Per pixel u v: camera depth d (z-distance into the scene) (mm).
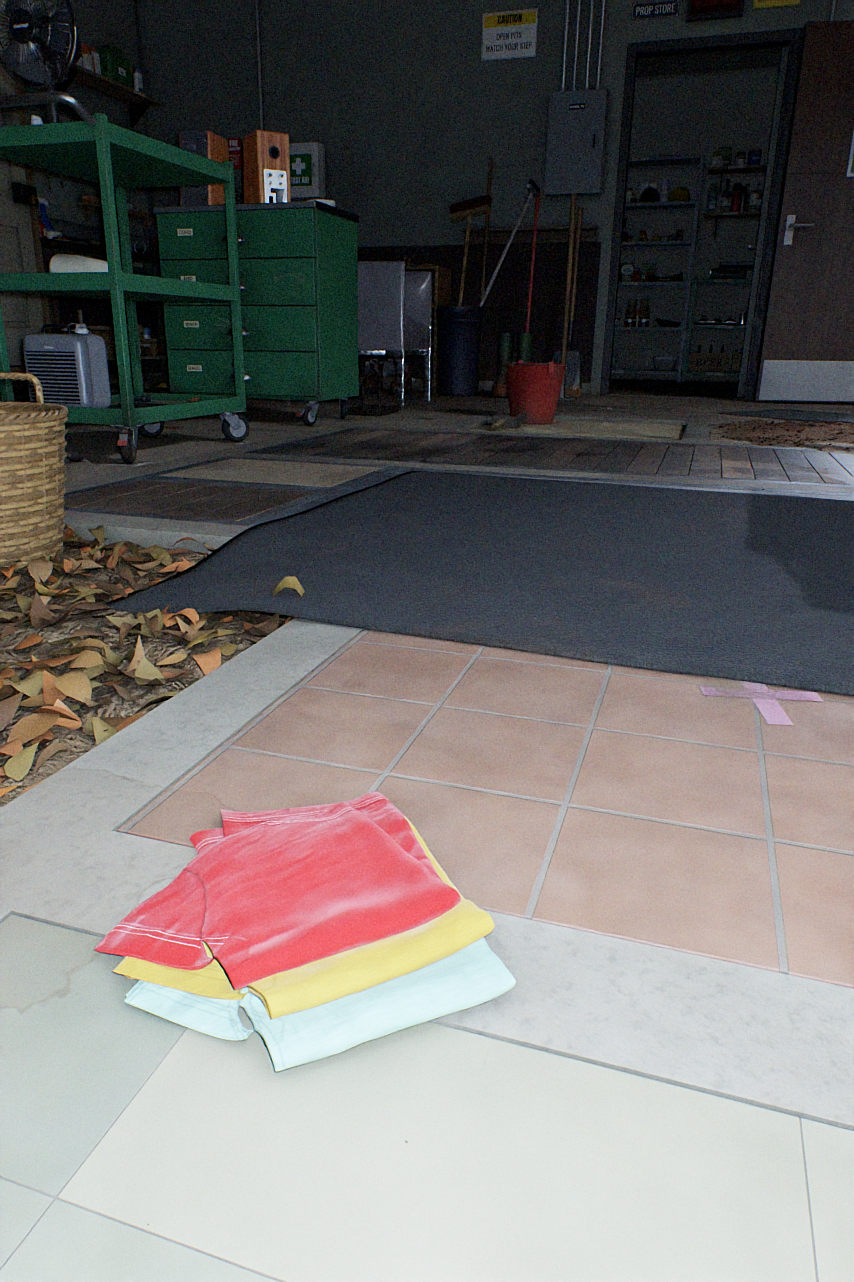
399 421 3881
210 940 492
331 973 460
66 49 2319
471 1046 446
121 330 2331
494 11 5467
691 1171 380
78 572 1389
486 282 5981
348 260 3664
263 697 876
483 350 6129
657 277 8095
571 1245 348
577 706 864
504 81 5570
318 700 870
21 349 4852
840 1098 418
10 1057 435
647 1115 407
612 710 856
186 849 614
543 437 3306
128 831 636
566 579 1302
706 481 2294
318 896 522
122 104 6138
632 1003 476
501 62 5542
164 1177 374
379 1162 382
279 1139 393
